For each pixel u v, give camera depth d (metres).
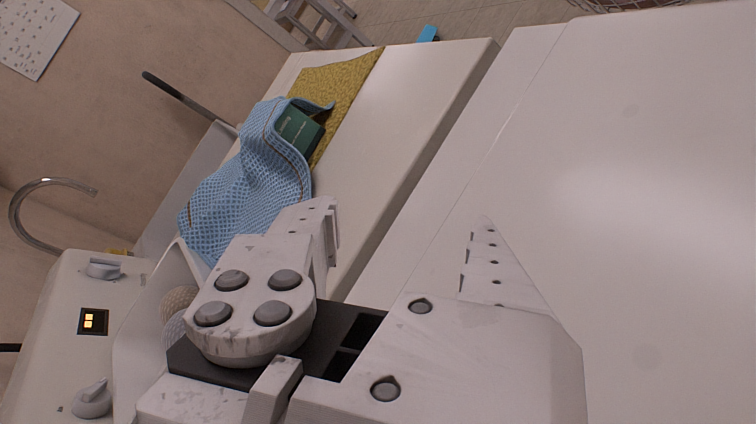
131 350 0.648
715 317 0.207
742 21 0.265
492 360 0.071
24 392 0.533
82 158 1.711
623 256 0.251
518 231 0.312
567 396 0.067
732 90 0.250
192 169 1.630
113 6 1.630
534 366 0.069
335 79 0.757
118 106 1.720
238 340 0.071
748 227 0.215
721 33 0.271
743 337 0.197
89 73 1.650
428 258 0.364
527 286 0.101
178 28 1.741
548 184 0.312
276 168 0.713
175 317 0.580
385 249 0.445
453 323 0.079
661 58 0.293
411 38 2.838
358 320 0.089
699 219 0.232
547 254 0.287
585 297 0.256
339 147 0.630
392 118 0.559
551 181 0.311
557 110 0.338
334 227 0.145
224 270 0.089
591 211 0.278
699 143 0.250
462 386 0.066
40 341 0.632
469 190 0.367
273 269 0.089
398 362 0.071
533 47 0.425
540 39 0.423
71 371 0.589
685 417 0.198
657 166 0.261
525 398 0.064
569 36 0.366
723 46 0.266
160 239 1.637
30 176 1.652
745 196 0.222
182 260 0.683
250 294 0.082
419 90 0.543
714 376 0.198
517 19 2.109
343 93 0.704
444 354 0.072
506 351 0.072
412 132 0.510
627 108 0.294
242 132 0.730
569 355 0.076
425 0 2.953
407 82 0.574
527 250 0.299
